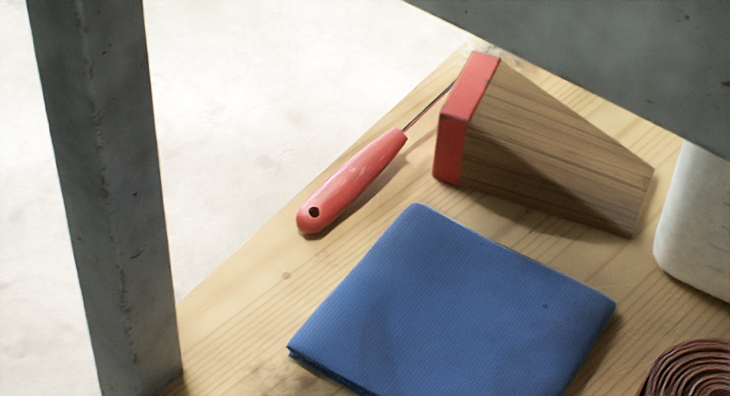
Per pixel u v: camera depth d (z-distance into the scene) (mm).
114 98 593
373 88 1426
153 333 732
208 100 1401
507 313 819
